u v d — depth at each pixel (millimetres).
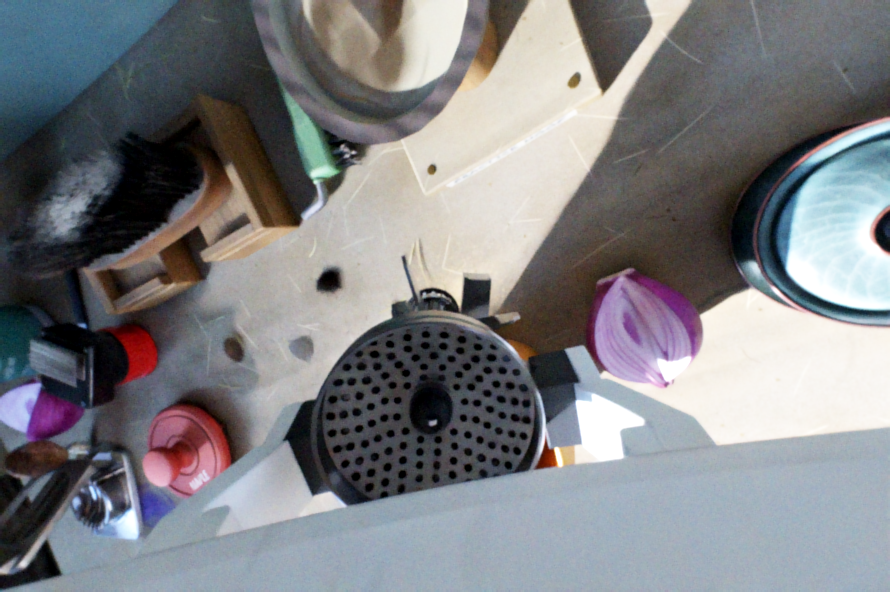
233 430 534
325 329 462
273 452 104
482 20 192
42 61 463
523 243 369
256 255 476
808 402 320
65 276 574
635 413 89
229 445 540
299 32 224
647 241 335
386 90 213
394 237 413
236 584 66
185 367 544
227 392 527
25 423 584
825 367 313
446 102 203
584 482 68
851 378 309
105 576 74
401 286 419
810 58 289
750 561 55
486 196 373
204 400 542
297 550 68
